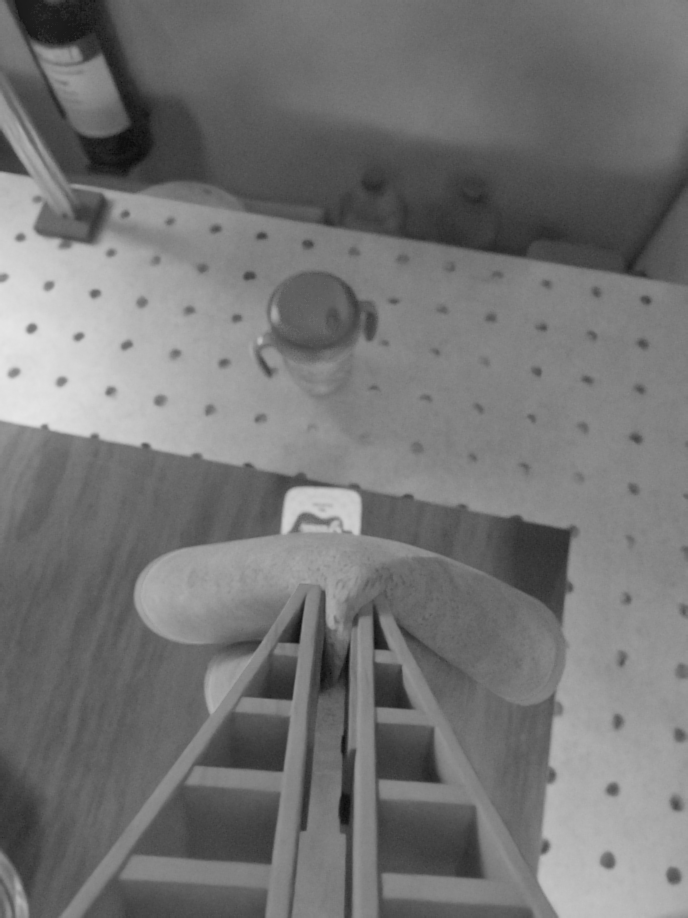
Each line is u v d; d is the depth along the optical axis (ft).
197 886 0.231
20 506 2.003
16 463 2.048
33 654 1.862
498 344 2.171
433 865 0.288
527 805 1.728
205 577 0.602
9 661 1.856
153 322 2.209
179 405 2.110
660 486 2.010
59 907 1.662
